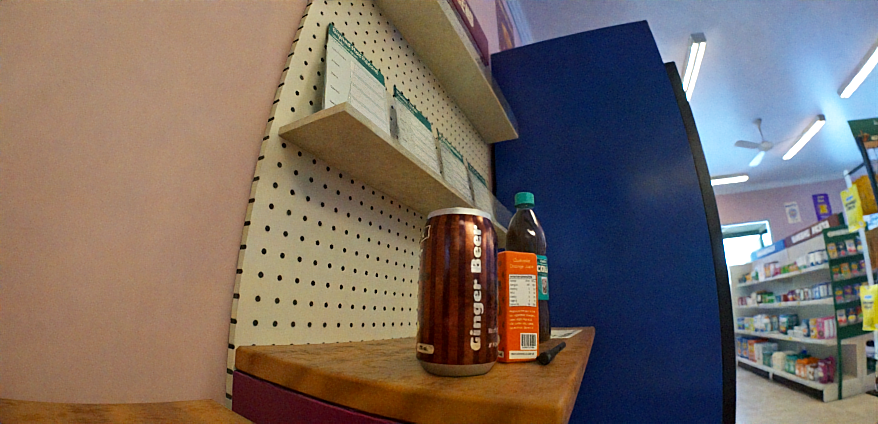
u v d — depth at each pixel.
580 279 0.917
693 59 2.418
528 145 1.117
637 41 1.044
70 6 0.153
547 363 0.267
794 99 2.699
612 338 0.829
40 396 0.117
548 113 1.119
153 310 0.220
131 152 0.216
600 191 0.965
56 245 0.153
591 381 0.816
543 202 1.036
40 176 0.145
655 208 0.878
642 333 0.797
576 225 0.969
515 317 0.297
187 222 0.262
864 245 0.899
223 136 0.305
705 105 3.111
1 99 0.113
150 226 0.229
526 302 0.307
